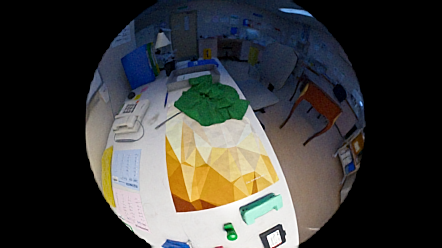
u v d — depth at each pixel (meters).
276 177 0.220
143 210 0.121
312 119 1.400
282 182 0.210
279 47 0.628
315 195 0.597
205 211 0.165
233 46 2.773
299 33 1.667
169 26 1.489
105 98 0.205
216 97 0.382
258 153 0.265
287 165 0.908
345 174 0.490
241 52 2.523
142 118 0.311
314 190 0.647
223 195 0.194
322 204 0.455
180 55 2.581
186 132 0.295
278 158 0.965
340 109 0.421
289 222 0.124
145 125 0.300
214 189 0.202
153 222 0.107
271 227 0.127
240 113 0.341
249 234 0.121
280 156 0.979
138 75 0.429
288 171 0.863
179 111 0.348
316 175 0.771
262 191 0.199
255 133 0.305
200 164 0.239
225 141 0.284
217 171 0.231
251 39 2.430
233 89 0.430
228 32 2.281
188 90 0.430
